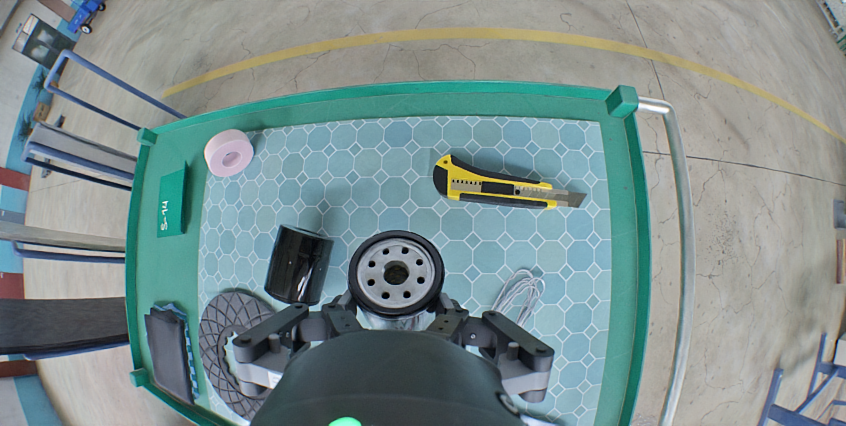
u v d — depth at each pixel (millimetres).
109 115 965
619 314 275
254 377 83
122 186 1139
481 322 147
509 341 116
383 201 323
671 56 1117
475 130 327
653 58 1125
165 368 295
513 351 107
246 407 288
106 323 701
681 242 262
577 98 326
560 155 312
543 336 280
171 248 351
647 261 263
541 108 326
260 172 348
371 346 57
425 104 341
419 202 319
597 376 263
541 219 302
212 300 319
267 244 330
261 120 366
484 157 320
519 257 298
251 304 312
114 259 771
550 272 291
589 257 289
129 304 329
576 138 313
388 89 335
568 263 291
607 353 268
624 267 284
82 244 559
